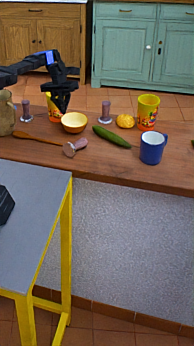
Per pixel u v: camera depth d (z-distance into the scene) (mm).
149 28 3185
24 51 3800
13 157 1443
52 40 3620
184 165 1306
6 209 1190
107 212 1484
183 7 2985
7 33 3757
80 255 1694
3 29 3755
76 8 3355
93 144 1455
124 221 1477
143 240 1497
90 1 3549
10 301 1999
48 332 1841
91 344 1770
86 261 1703
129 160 1359
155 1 3013
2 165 1377
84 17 3375
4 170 1354
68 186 1295
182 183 1239
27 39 3713
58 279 1863
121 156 1381
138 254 1553
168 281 1578
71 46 3589
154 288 1637
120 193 1405
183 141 1411
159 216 1397
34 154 1444
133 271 1624
